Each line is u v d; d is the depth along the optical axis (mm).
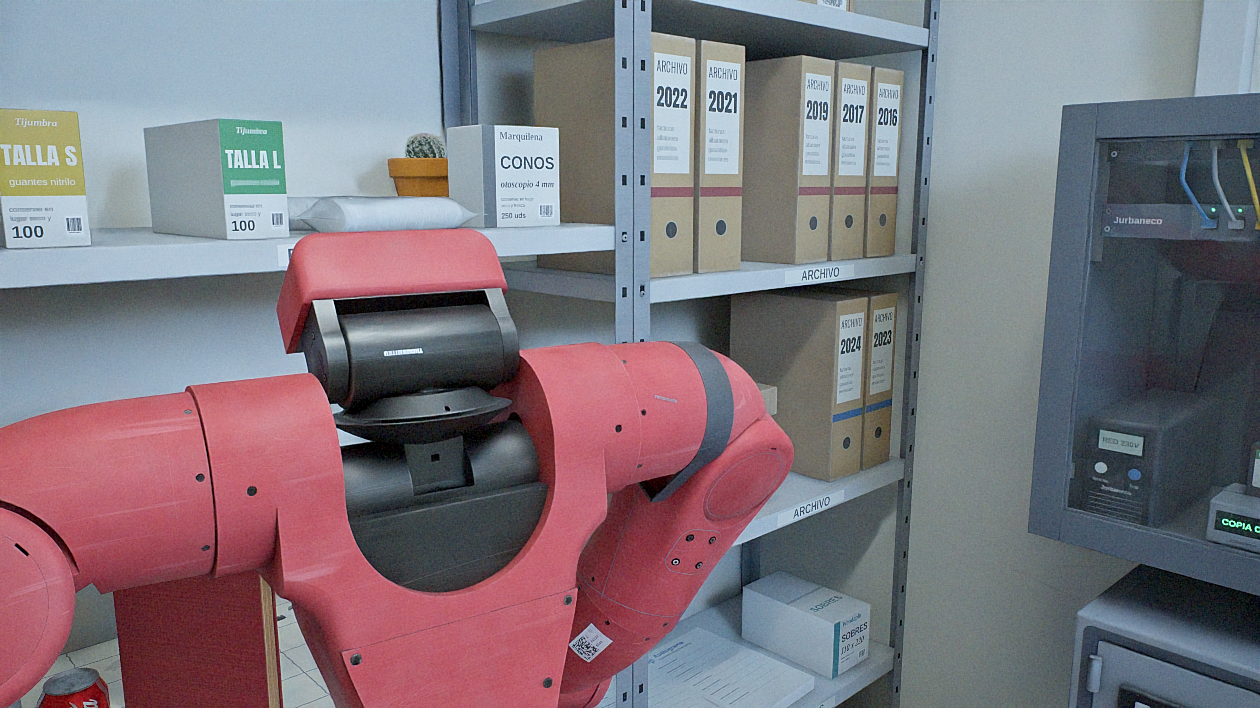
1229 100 1074
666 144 1324
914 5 1790
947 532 1876
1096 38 1557
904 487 1860
